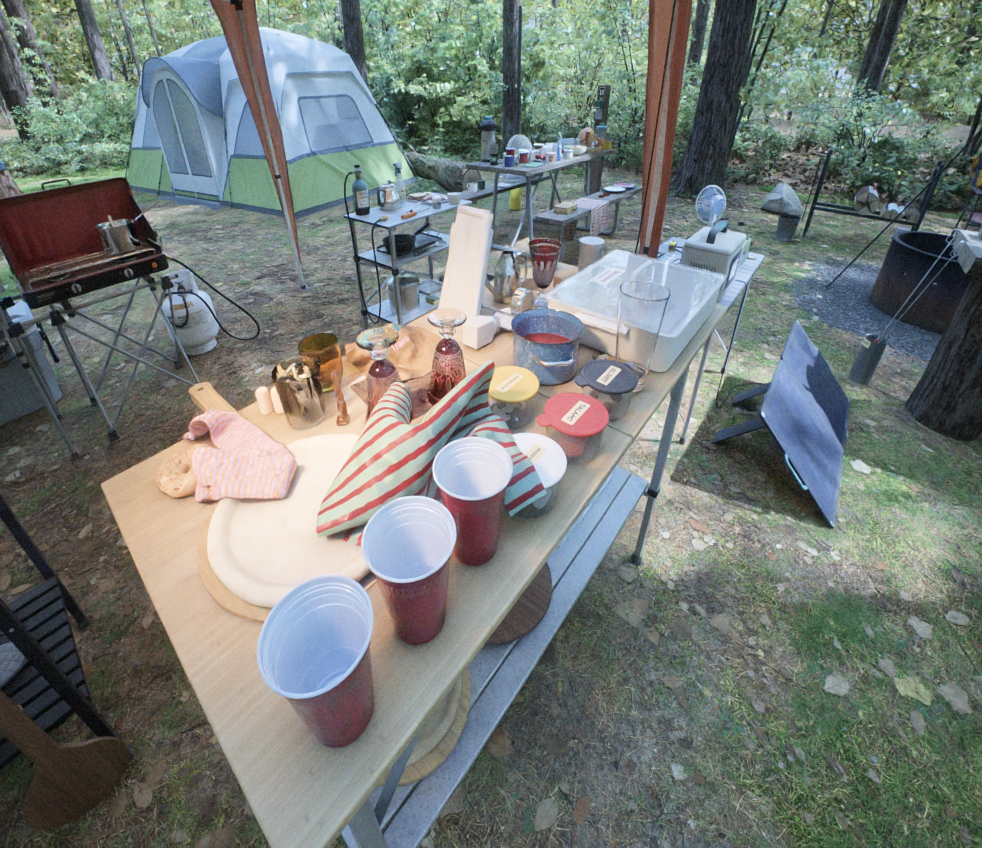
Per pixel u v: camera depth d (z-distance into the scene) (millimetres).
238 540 557
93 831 1003
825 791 1031
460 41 9900
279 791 365
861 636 1328
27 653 869
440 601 439
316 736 378
